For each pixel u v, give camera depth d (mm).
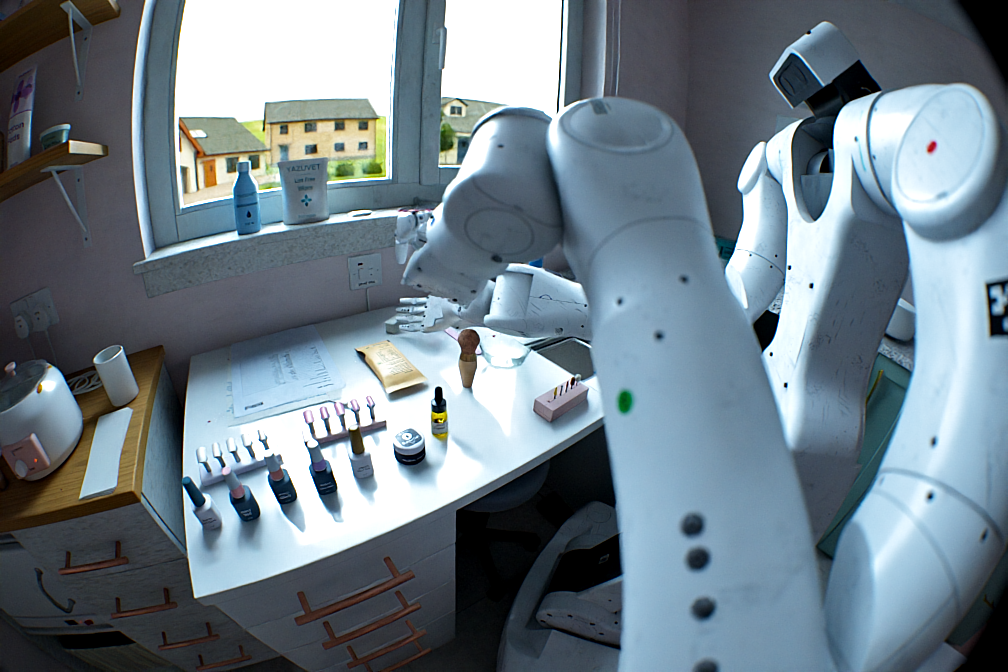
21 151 188
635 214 150
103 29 240
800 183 274
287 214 729
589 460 1125
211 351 690
